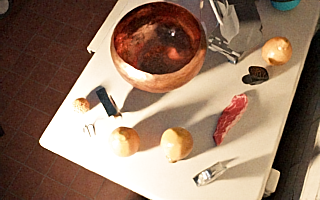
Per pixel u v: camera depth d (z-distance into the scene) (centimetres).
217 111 66.4
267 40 73.2
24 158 153.3
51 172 149.2
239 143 63.0
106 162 63.3
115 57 61.4
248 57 71.5
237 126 64.6
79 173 148.0
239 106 65.3
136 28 73.0
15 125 161.4
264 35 73.8
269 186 60.8
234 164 61.2
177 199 59.2
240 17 43.4
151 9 70.4
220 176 60.4
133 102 68.8
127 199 141.1
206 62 71.8
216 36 58.0
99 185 144.8
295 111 96.2
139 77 59.4
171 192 59.8
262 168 60.5
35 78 173.0
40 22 190.3
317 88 80.9
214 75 70.2
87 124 67.3
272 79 68.7
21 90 170.3
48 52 180.1
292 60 70.3
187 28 71.8
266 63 70.5
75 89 71.3
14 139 158.0
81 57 176.8
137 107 68.2
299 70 69.3
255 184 59.3
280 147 97.1
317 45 102.9
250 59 71.3
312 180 58.0
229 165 61.2
